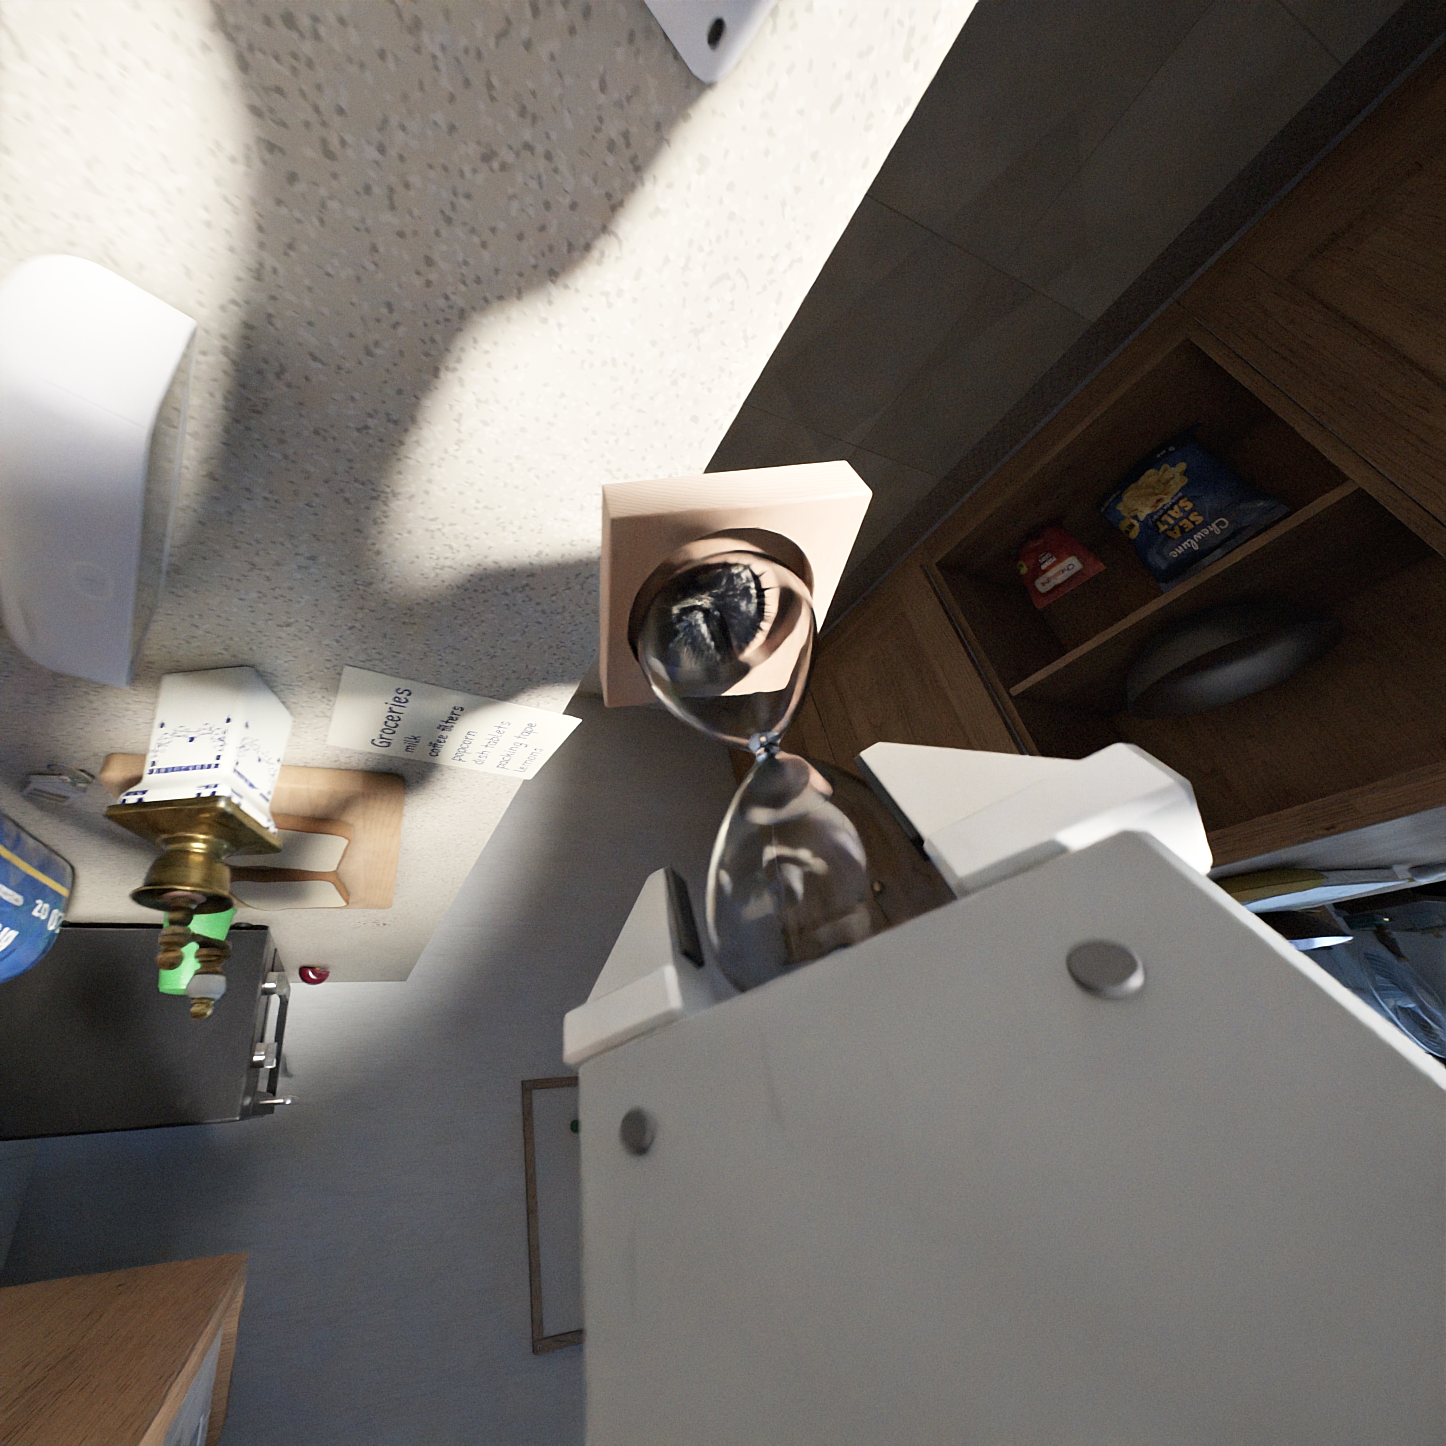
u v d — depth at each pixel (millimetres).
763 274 194
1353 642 948
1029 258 930
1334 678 963
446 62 150
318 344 203
